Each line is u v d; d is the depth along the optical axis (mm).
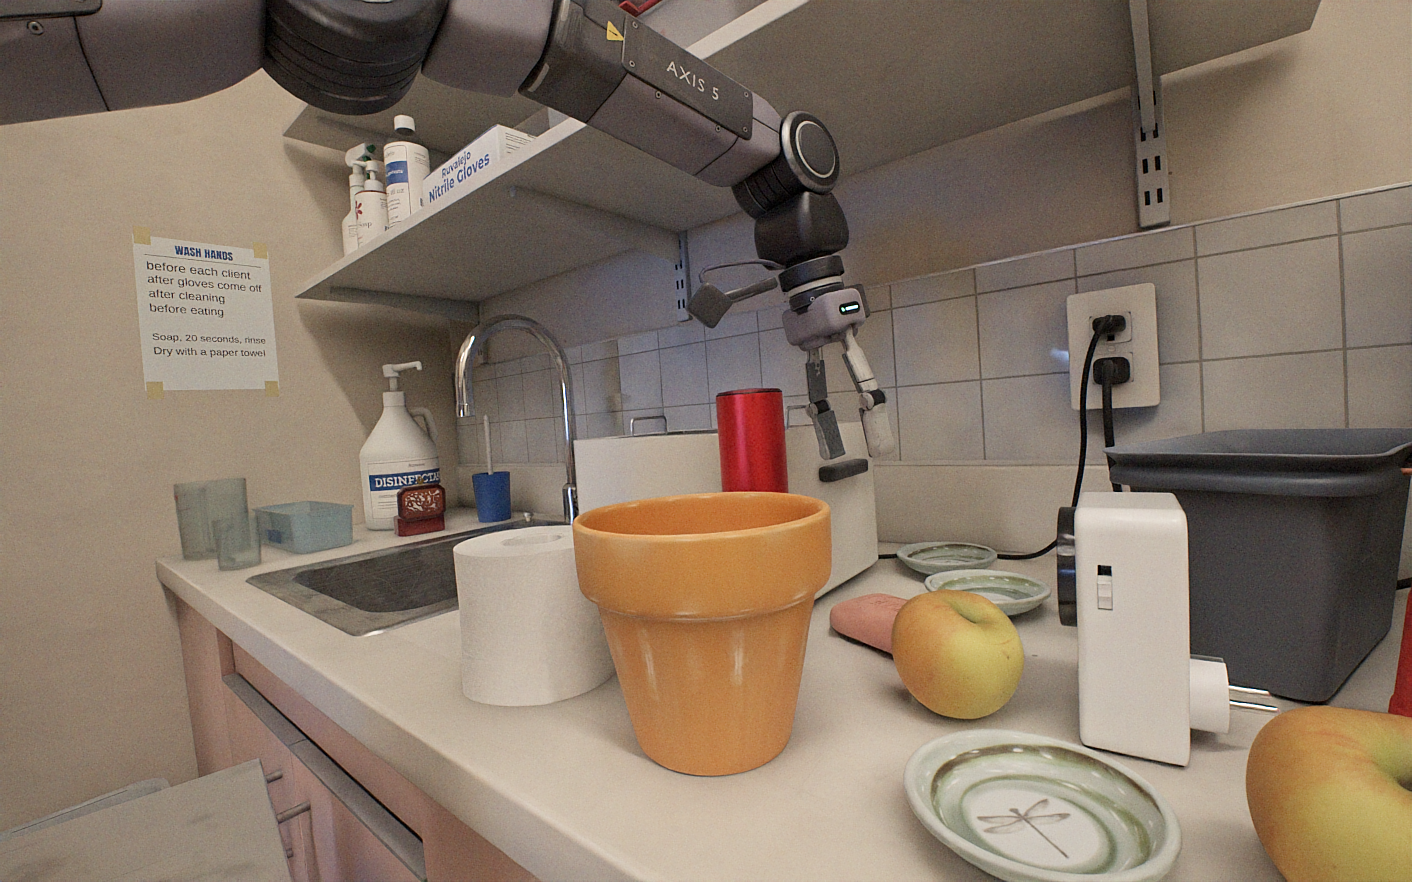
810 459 520
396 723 375
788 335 439
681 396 987
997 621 322
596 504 636
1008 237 665
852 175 778
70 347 945
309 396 1225
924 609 326
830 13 441
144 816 417
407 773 369
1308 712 188
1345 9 477
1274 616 313
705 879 228
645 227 898
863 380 404
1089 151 608
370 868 493
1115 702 278
